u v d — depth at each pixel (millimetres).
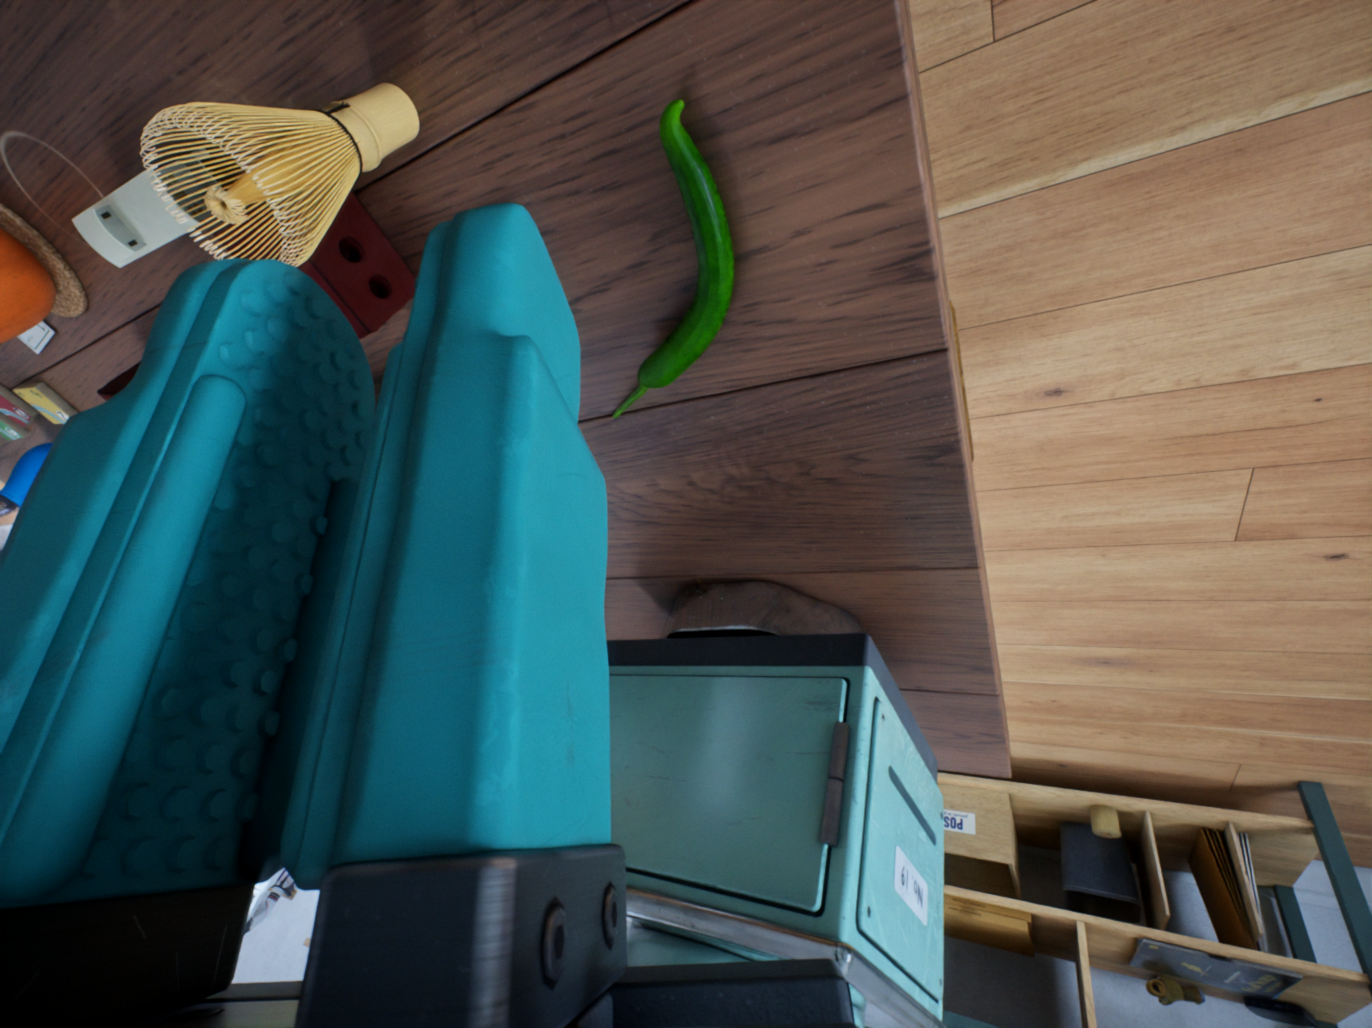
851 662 383
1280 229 802
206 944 59
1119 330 955
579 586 63
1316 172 751
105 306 465
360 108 256
